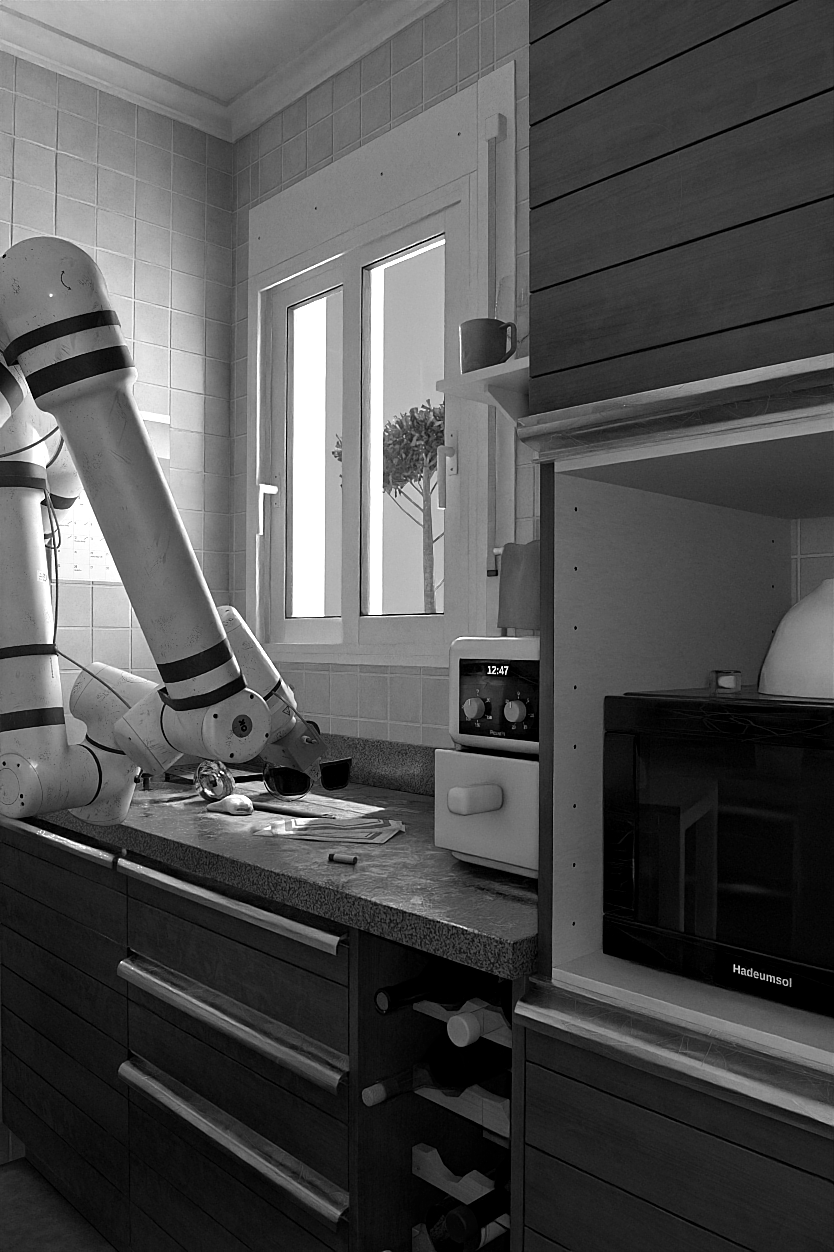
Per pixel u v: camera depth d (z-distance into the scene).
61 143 2.184
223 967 1.431
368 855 1.399
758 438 0.844
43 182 2.157
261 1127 1.360
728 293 0.842
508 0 1.814
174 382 2.393
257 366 2.414
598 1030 0.923
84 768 1.491
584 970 1.000
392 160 2.048
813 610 0.966
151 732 1.325
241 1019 1.388
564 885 1.024
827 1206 0.773
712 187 0.852
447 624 1.943
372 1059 1.223
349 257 2.170
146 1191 1.609
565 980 0.996
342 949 1.228
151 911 1.591
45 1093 1.914
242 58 2.233
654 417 0.884
